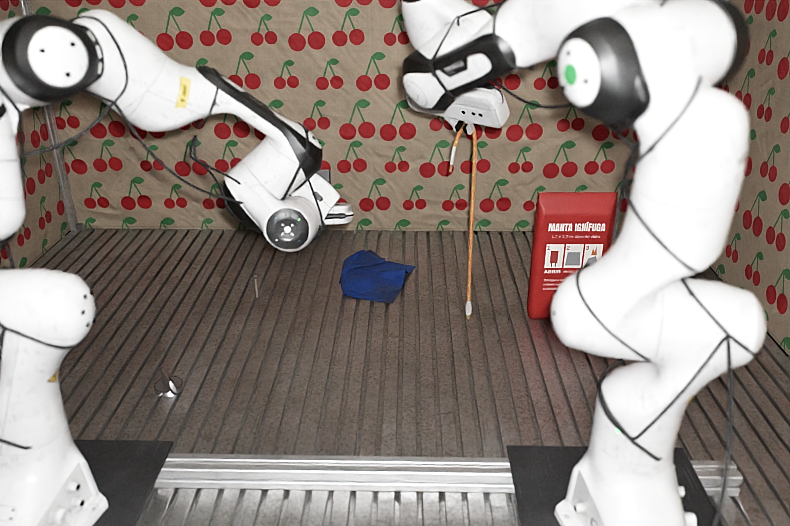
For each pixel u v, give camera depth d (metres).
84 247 2.000
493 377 1.423
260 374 1.454
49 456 0.967
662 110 0.716
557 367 1.462
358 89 1.926
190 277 1.829
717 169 0.707
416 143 1.990
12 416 0.917
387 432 1.269
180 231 2.103
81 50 0.847
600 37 0.698
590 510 0.969
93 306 0.919
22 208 0.887
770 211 1.573
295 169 1.142
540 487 1.081
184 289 1.769
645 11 0.720
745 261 1.688
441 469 1.126
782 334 1.518
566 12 0.800
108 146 2.013
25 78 0.816
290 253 1.961
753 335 0.823
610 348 0.864
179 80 0.999
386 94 1.931
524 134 1.971
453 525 1.073
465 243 2.050
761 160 1.615
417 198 2.062
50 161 1.994
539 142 1.981
